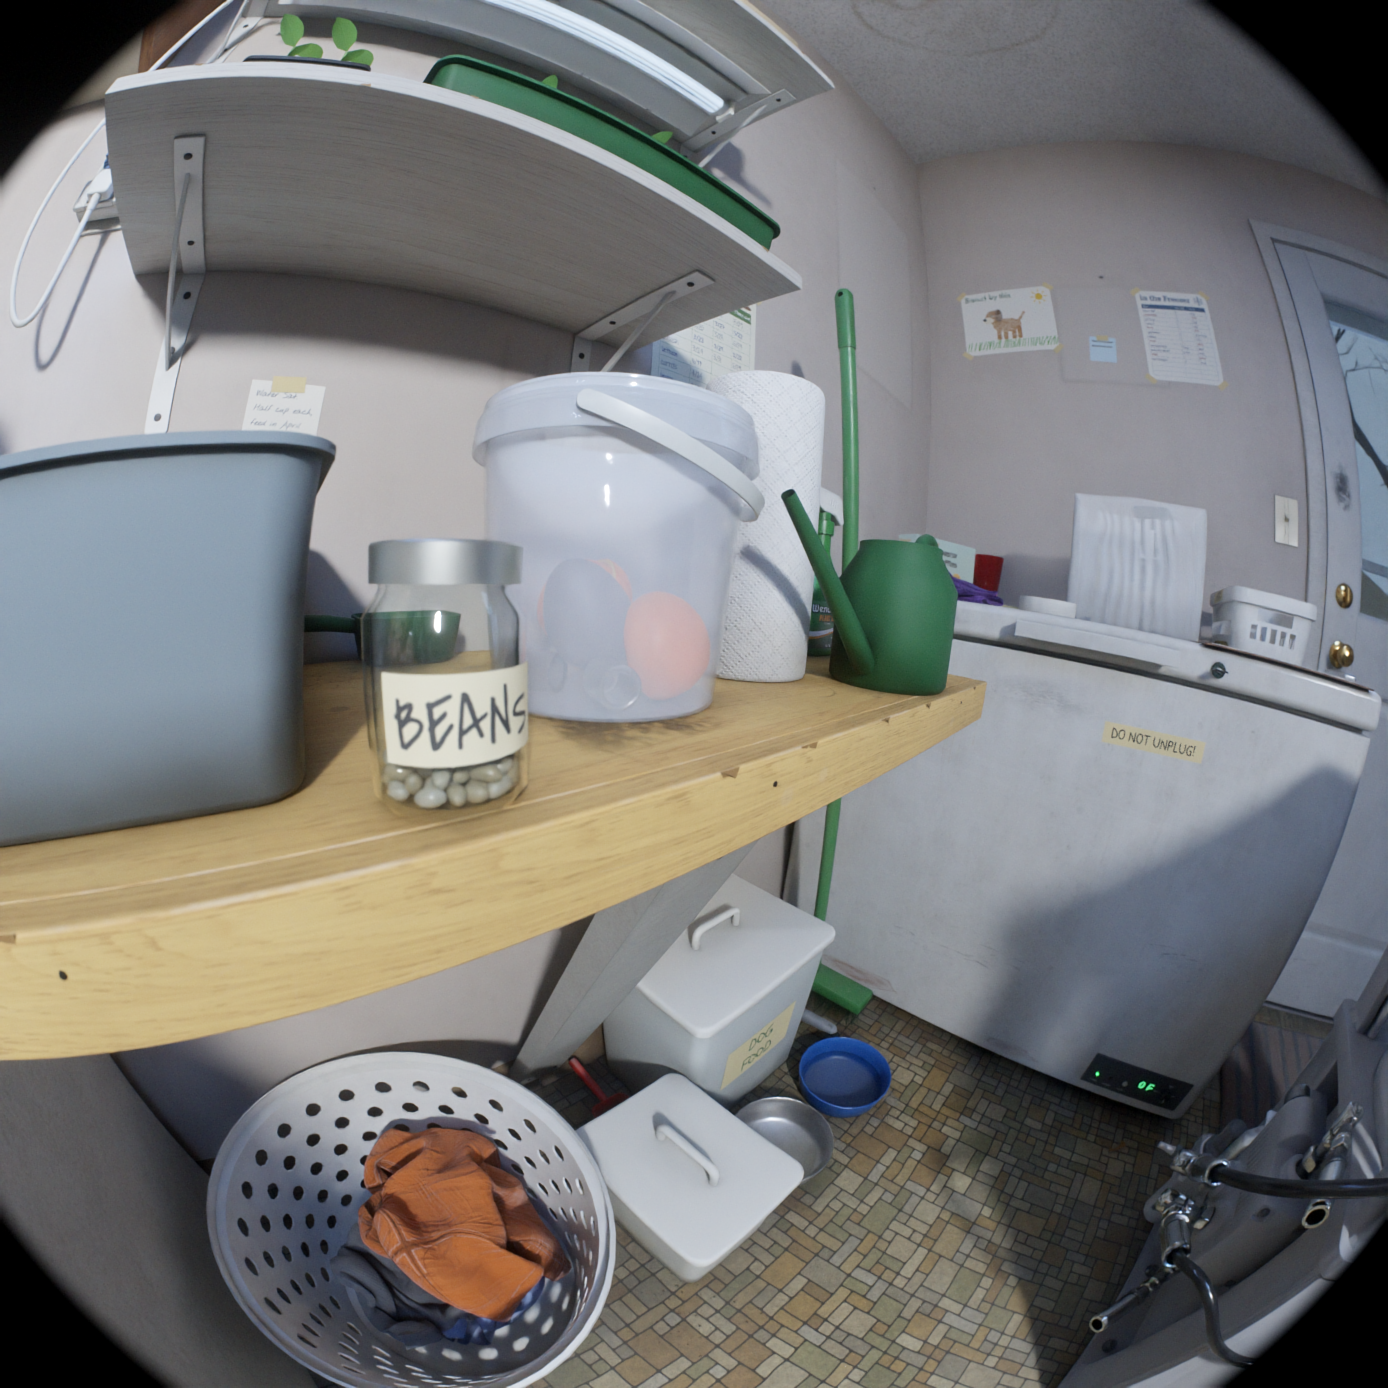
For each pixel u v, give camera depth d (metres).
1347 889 0.489
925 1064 0.784
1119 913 0.599
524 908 0.170
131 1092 0.217
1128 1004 0.570
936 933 0.845
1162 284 0.668
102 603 0.087
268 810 0.146
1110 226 0.700
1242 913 0.439
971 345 1.121
